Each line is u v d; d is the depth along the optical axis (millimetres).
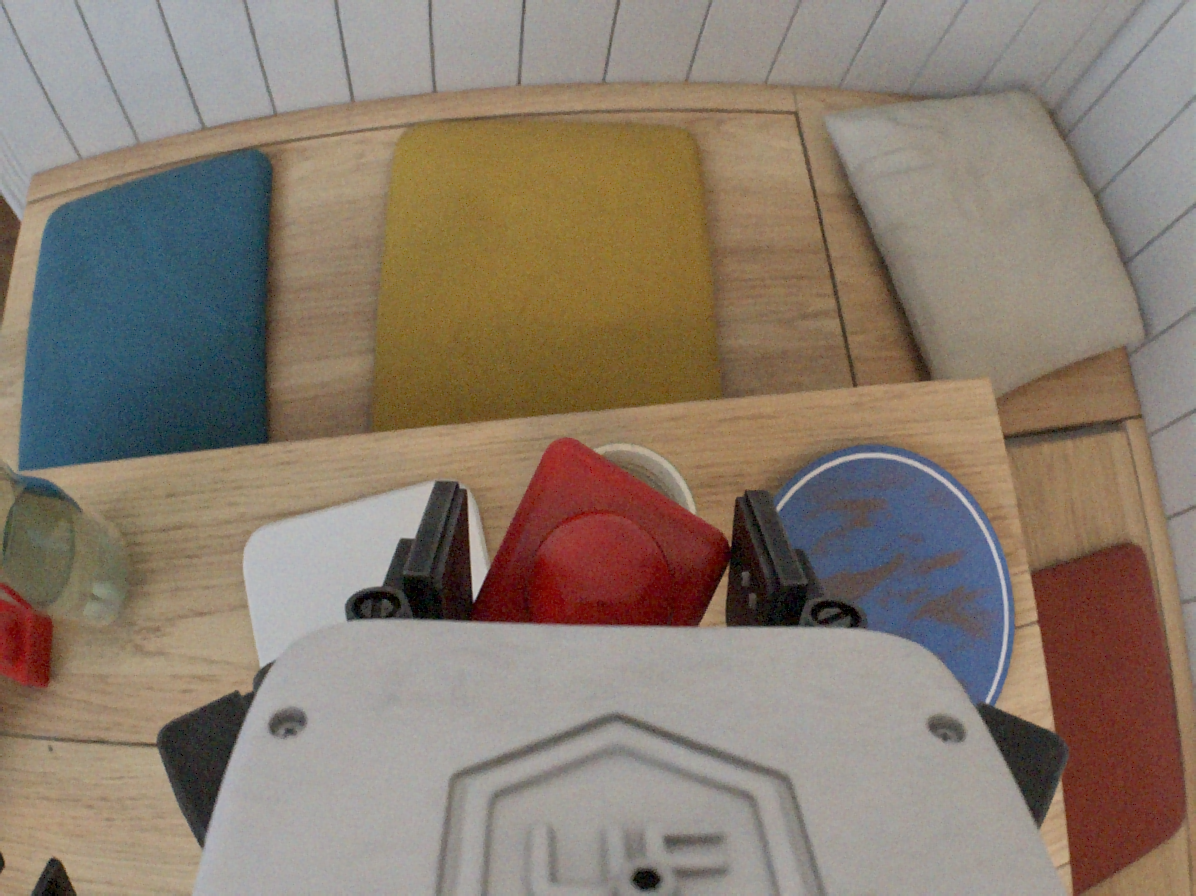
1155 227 989
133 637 409
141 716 396
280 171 832
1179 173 927
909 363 971
